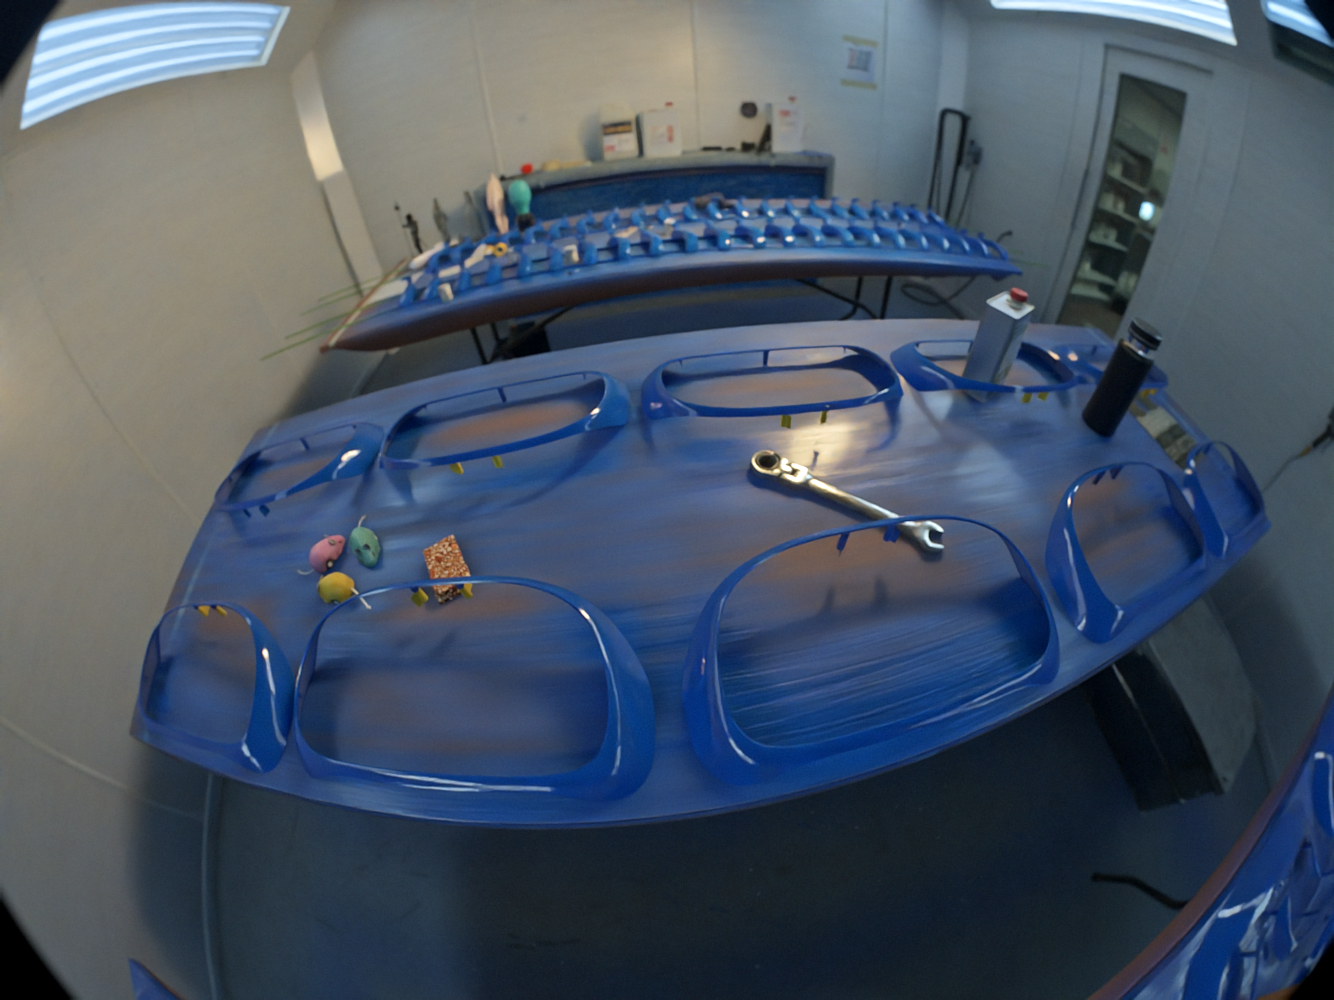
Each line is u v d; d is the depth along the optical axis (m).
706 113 1.964
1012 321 0.564
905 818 0.840
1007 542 0.449
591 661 0.441
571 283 1.127
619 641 0.425
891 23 1.484
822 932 0.675
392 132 1.675
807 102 1.929
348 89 1.374
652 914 0.741
